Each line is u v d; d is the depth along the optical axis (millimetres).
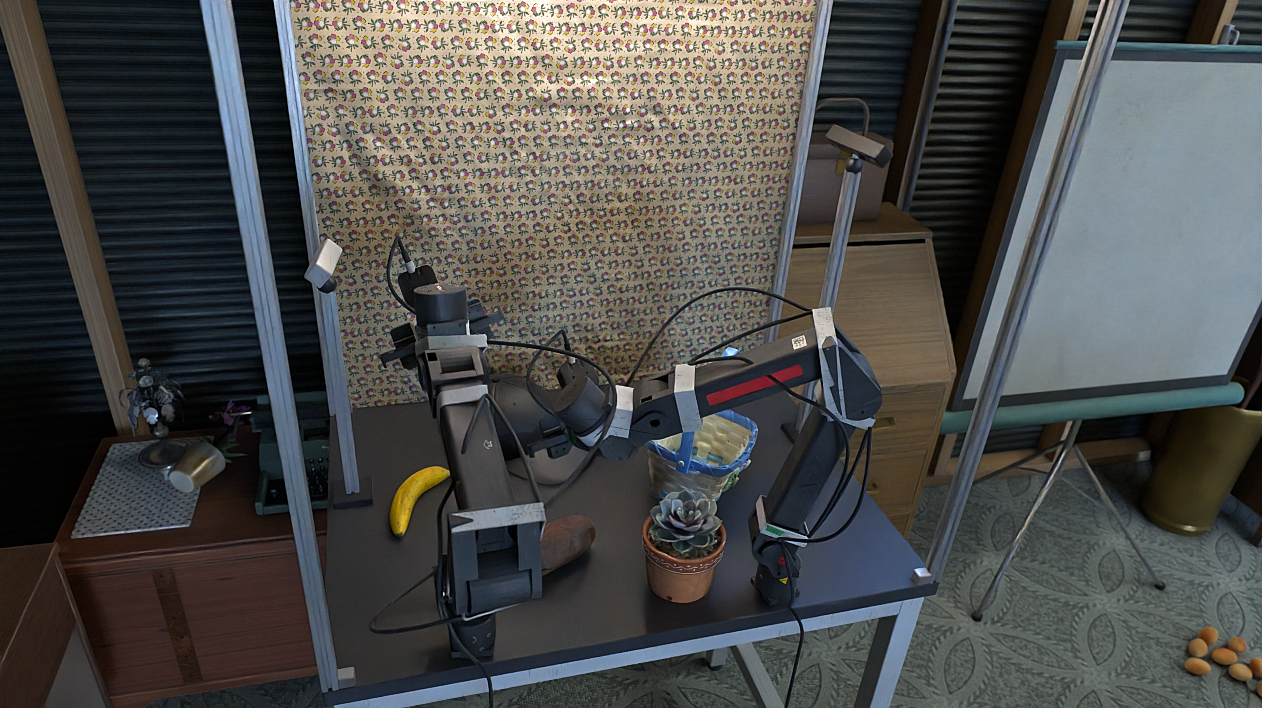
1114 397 2375
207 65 1853
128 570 1757
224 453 1954
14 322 2015
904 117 2288
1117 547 2745
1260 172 2107
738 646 2013
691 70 1461
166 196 1965
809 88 1517
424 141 1397
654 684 2172
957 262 2620
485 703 2092
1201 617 2497
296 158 1336
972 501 2906
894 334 2060
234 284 2104
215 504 1883
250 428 2135
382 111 1356
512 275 1559
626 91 1448
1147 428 3225
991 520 2824
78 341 2076
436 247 1492
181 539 1783
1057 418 2324
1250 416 2562
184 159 1931
